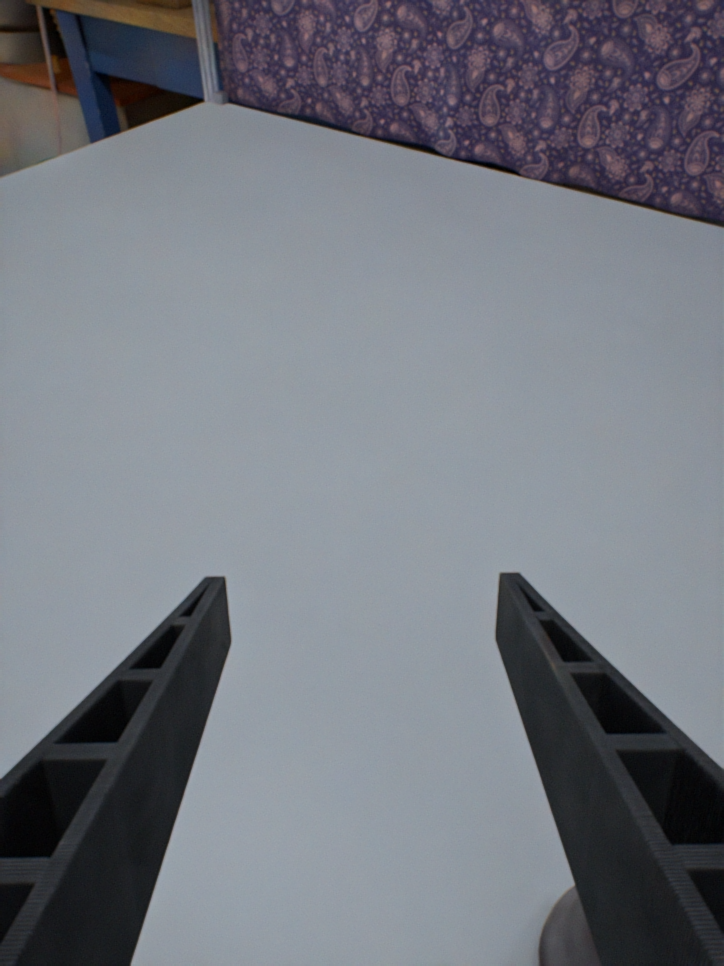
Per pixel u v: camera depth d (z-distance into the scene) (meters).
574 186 1.082
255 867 0.319
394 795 0.346
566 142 0.920
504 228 0.841
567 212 0.887
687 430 0.572
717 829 0.064
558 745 0.082
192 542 0.457
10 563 0.437
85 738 0.076
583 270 0.771
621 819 0.062
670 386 0.617
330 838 0.330
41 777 0.068
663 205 0.911
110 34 1.381
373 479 0.510
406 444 0.541
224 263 0.739
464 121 0.968
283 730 0.367
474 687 0.391
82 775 0.069
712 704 0.392
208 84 1.112
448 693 0.388
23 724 0.362
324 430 0.548
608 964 0.066
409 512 0.488
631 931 0.060
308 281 0.720
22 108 1.873
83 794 0.070
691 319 0.705
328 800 0.342
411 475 0.515
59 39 1.865
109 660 0.392
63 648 0.395
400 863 0.323
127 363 0.599
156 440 0.528
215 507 0.481
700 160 0.854
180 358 0.608
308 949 0.297
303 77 1.071
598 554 0.469
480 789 0.350
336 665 0.397
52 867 0.054
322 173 0.939
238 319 0.660
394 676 0.394
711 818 0.065
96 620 0.410
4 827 0.063
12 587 0.424
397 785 0.349
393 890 0.315
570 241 0.824
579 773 0.074
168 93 1.817
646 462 0.540
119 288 0.690
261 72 1.087
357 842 0.329
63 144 1.888
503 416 0.573
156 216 0.814
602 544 0.475
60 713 0.367
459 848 0.329
